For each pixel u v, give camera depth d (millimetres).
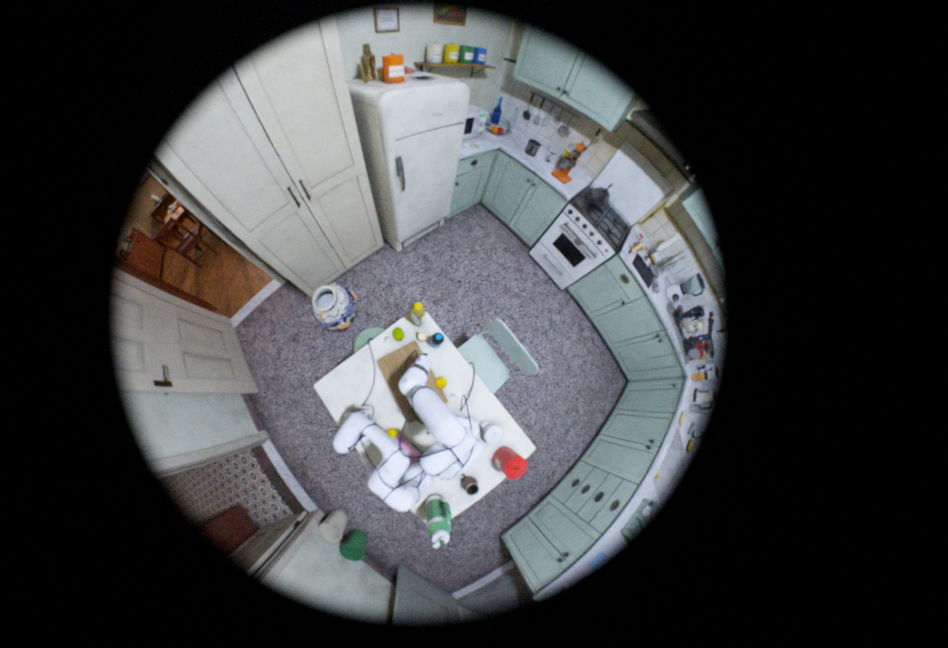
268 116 461
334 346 1702
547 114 1110
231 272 1946
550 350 1696
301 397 1559
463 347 1261
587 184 1257
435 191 1376
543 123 1215
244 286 1882
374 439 545
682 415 624
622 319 1318
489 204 2010
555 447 1416
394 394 872
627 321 1272
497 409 865
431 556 1091
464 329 1756
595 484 910
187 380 805
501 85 1169
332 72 446
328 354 1680
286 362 1647
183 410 738
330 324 1439
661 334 955
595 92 542
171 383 656
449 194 1519
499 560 1031
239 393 1293
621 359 1494
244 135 459
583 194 1247
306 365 1645
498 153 1440
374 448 810
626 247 1051
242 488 1200
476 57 778
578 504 871
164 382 591
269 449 1384
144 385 446
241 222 774
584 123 911
